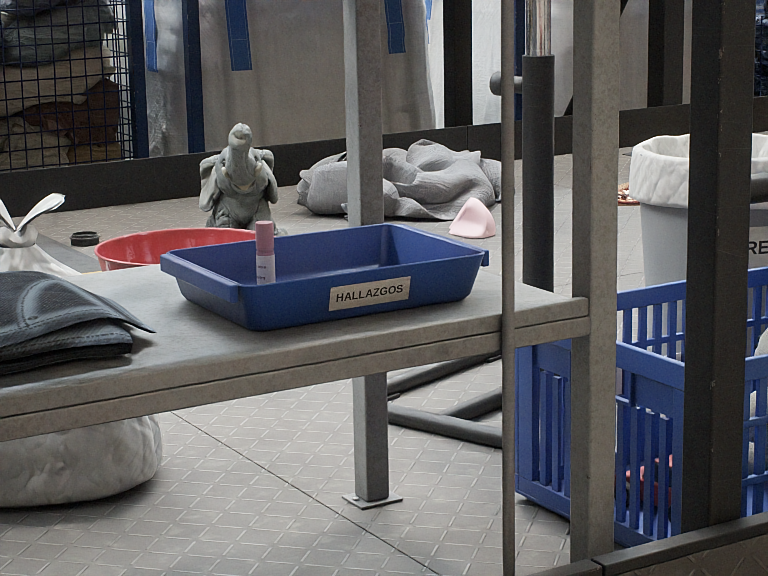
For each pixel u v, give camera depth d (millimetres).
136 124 5085
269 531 1798
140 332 1439
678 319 2380
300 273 1614
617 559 1445
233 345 1391
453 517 1828
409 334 1371
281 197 3828
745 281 1486
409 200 3503
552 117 2161
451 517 1829
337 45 5394
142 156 5114
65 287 1430
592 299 1462
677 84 4550
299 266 1615
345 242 1641
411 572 1681
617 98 1434
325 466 2002
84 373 1316
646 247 2418
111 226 3523
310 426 2155
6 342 1308
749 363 1614
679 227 2338
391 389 2264
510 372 1419
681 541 1482
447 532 1785
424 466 1995
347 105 1786
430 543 1756
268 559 1722
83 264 3099
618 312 2712
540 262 2195
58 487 1862
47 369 1330
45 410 1222
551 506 1822
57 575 1691
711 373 1489
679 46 4529
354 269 1640
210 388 1286
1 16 5141
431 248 1594
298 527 1808
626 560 1444
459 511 1846
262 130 5317
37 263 1889
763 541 1526
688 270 1497
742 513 1651
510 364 1418
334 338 1344
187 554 1739
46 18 4953
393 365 1369
